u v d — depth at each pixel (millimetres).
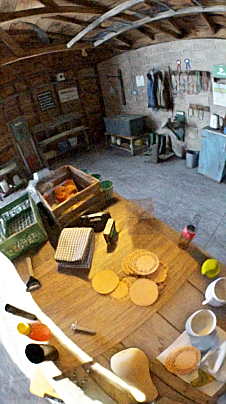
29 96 2515
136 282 475
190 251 549
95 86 3299
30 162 3226
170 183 2177
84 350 329
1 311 1039
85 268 576
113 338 356
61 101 3032
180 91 1928
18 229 808
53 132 3235
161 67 1836
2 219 831
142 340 339
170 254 558
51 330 386
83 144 3852
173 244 589
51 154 3199
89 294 490
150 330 360
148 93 2265
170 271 504
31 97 2509
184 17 732
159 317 388
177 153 2779
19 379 478
